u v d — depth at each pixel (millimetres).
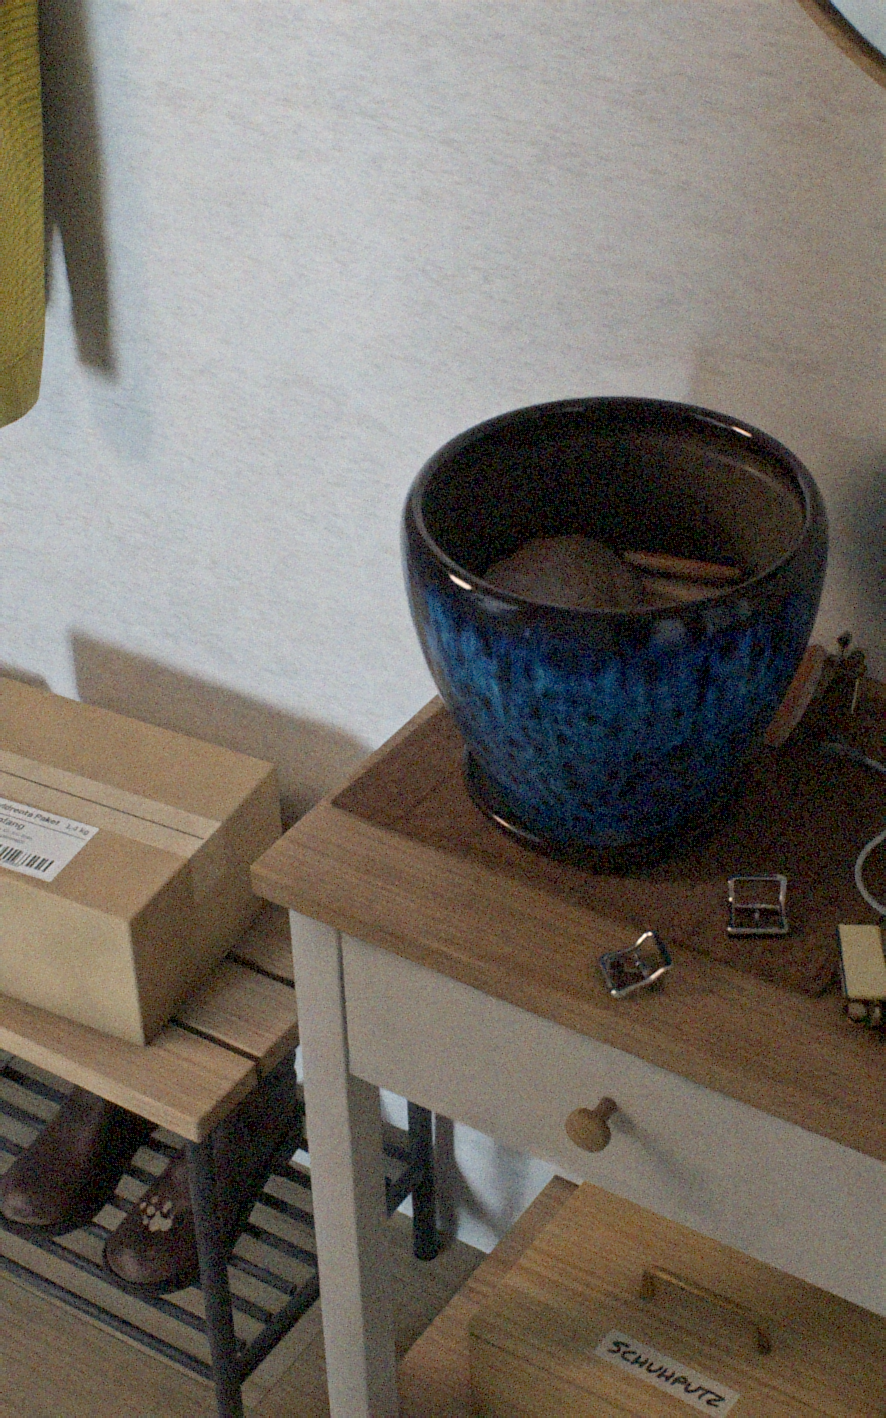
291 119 1879
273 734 2251
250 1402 2344
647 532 1740
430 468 1629
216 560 2174
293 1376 2365
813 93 1632
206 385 2071
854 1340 1964
